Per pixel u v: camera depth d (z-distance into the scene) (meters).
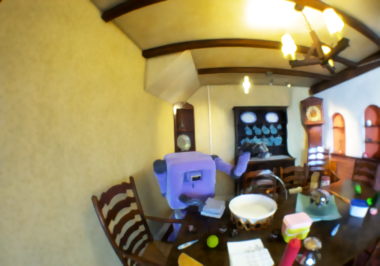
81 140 0.591
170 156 1.129
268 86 2.328
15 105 0.197
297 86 2.235
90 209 0.572
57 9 0.244
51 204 0.335
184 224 0.754
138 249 0.716
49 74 0.350
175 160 1.052
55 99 0.411
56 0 0.205
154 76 1.309
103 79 0.749
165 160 1.084
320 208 0.550
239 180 1.972
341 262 0.167
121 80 0.948
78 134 0.570
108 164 0.802
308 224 0.422
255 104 2.368
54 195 0.366
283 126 2.213
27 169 0.251
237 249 0.486
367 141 0.879
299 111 2.239
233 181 2.425
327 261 0.221
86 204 0.554
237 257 0.429
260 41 1.059
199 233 0.658
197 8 0.726
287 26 0.783
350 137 1.220
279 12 0.651
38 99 0.314
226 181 2.442
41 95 0.327
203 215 0.859
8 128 0.170
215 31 1.006
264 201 0.817
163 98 1.806
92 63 0.626
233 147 2.426
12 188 0.157
